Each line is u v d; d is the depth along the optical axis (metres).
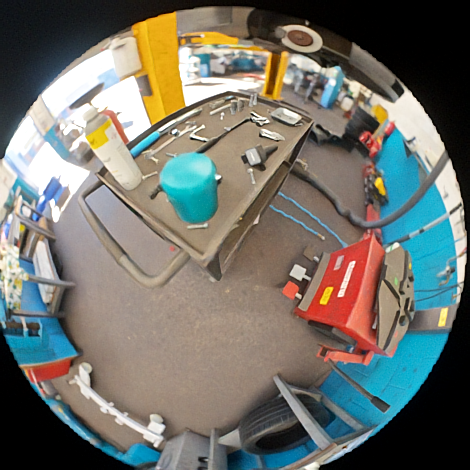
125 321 0.934
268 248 1.126
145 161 0.361
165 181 0.200
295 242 1.144
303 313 0.811
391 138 0.973
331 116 2.112
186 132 0.400
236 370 0.861
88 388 0.492
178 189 0.197
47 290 0.643
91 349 0.803
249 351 0.909
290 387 0.650
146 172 0.347
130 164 0.270
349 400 0.367
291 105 1.949
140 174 0.323
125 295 0.995
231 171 0.346
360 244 0.613
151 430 0.450
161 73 0.464
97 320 0.907
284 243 1.139
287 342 0.925
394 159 0.984
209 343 0.924
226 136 0.392
